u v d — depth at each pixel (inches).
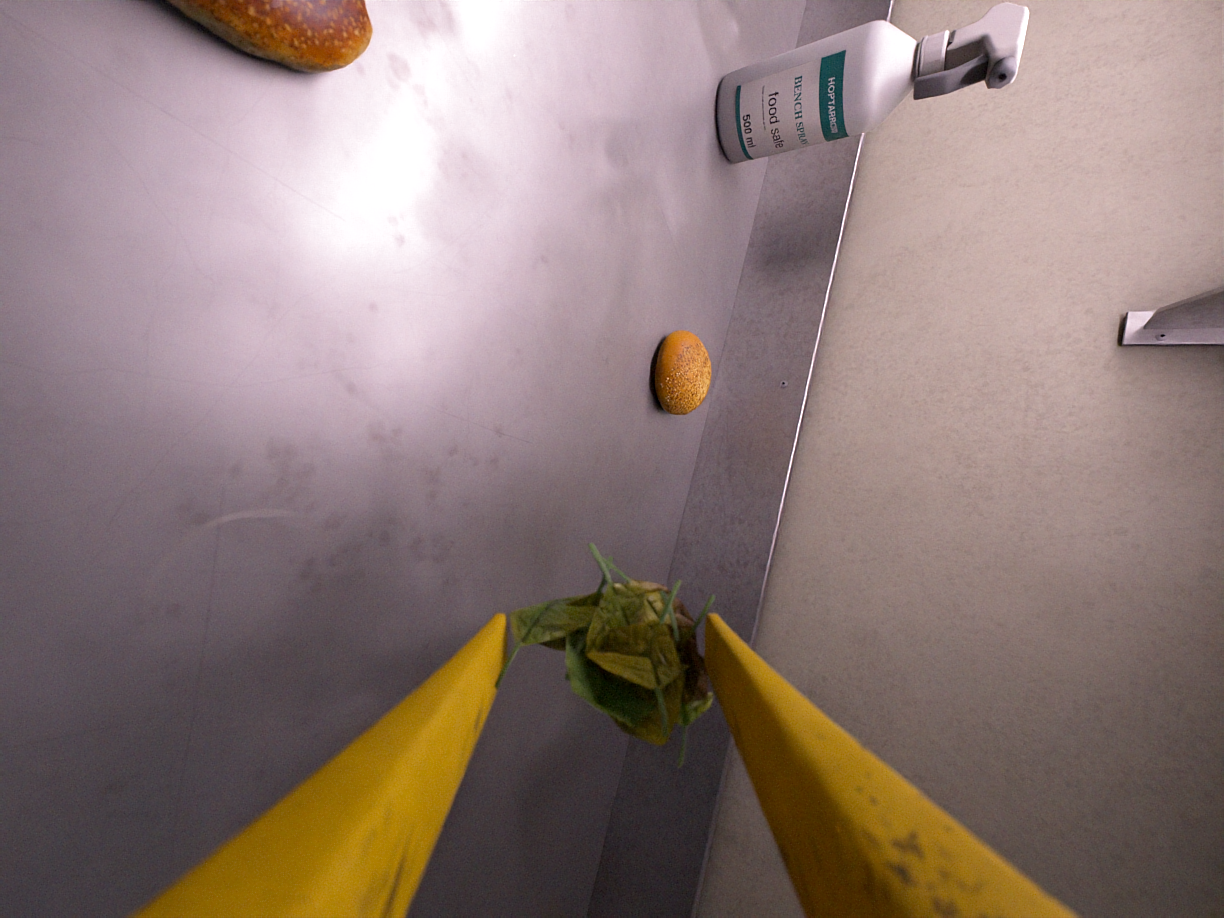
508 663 4.92
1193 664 12.31
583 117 12.04
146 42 5.84
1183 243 14.26
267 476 7.57
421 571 10.15
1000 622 14.53
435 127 8.95
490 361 10.81
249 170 6.82
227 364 6.95
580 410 13.68
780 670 17.51
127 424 6.20
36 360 5.51
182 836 7.36
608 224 13.46
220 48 6.38
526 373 11.76
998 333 16.26
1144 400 13.94
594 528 15.12
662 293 16.33
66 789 6.24
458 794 12.01
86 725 6.30
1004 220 16.94
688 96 15.82
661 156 15.07
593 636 5.23
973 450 15.88
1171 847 11.83
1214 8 15.13
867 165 20.16
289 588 8.08
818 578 17.53
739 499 19.26
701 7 15.66
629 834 18.56
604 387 14.45
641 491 17.17
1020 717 13.81
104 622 6.30
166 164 6.13
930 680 15.11
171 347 6.43
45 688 5.95
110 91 5.66
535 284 11.57
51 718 6.03
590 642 5.22
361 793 2.53
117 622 6.40
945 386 16.75
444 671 3.97
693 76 15.89
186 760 7.26
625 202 13.94
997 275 16.67
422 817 2.96
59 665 6.02
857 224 19.80
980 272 16.97
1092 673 13.24
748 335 20.73
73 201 5.56
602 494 15.20
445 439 10.15
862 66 14.59
